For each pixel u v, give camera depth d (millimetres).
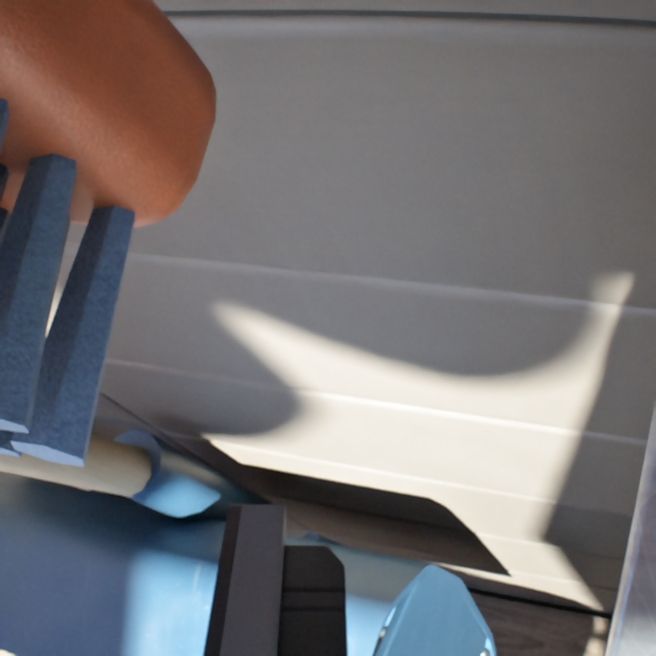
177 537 726
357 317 443
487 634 866
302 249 391
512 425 532
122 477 660
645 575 204
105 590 696
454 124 284
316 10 257
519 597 1116
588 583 927
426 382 501
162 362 588
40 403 177
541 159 289
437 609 732
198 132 195
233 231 391
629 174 284
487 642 879
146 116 180
